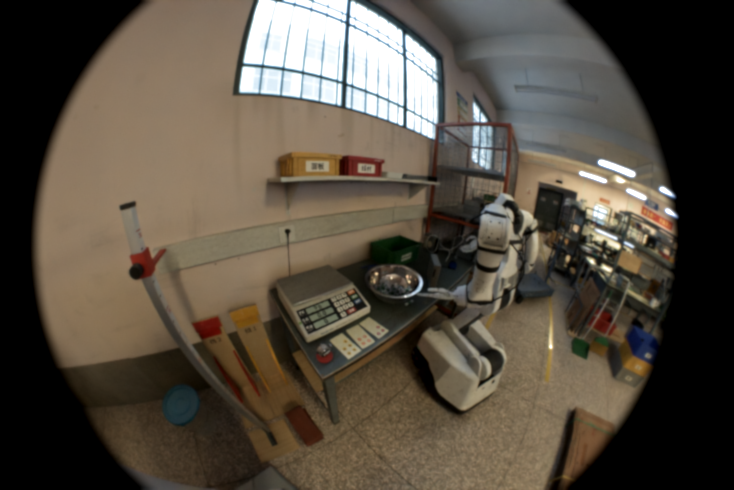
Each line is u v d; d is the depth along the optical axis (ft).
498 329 4.783
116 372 1.069
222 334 2.531
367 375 3.802
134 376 1.404
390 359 4.250
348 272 3.756
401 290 2.879
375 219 4.220
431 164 5.269
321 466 1.720
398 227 5.112
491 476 0.970
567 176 13.270
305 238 3.257
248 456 1.591
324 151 3.075
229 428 2.014
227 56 1.408
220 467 1.144
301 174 2.271
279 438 2.107
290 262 3.373
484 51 3.424
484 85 6.644
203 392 2.558
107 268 1.141
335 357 1.877
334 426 2.559
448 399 2.678
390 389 3.415
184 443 1.225
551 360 2.951
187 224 2.024
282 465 1.609
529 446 1.154
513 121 8.413
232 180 2.293
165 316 0.946
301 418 2.439
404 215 4.873
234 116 1.946
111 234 1.149
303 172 2.279
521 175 19.183
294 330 2.224
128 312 1.458
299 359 3.569
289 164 2.253
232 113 1.907
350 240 4.146
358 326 2.369
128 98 0.708
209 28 0.934
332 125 2.972
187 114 1.485
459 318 3.353
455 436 2.087
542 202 23.138
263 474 1.237
